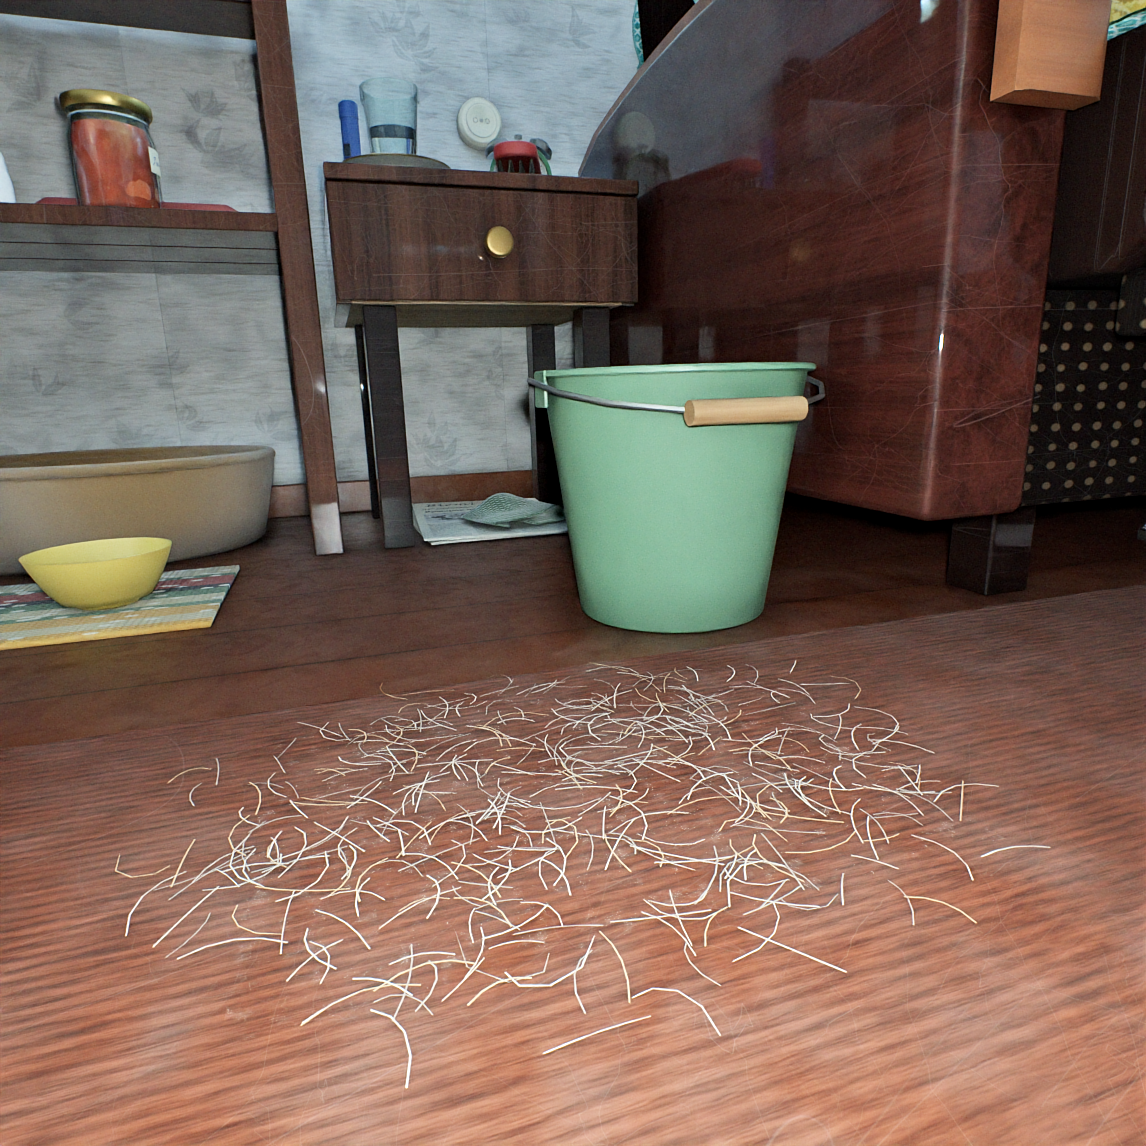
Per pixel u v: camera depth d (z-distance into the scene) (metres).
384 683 0.519
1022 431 0.569
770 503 0.595
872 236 0.580
